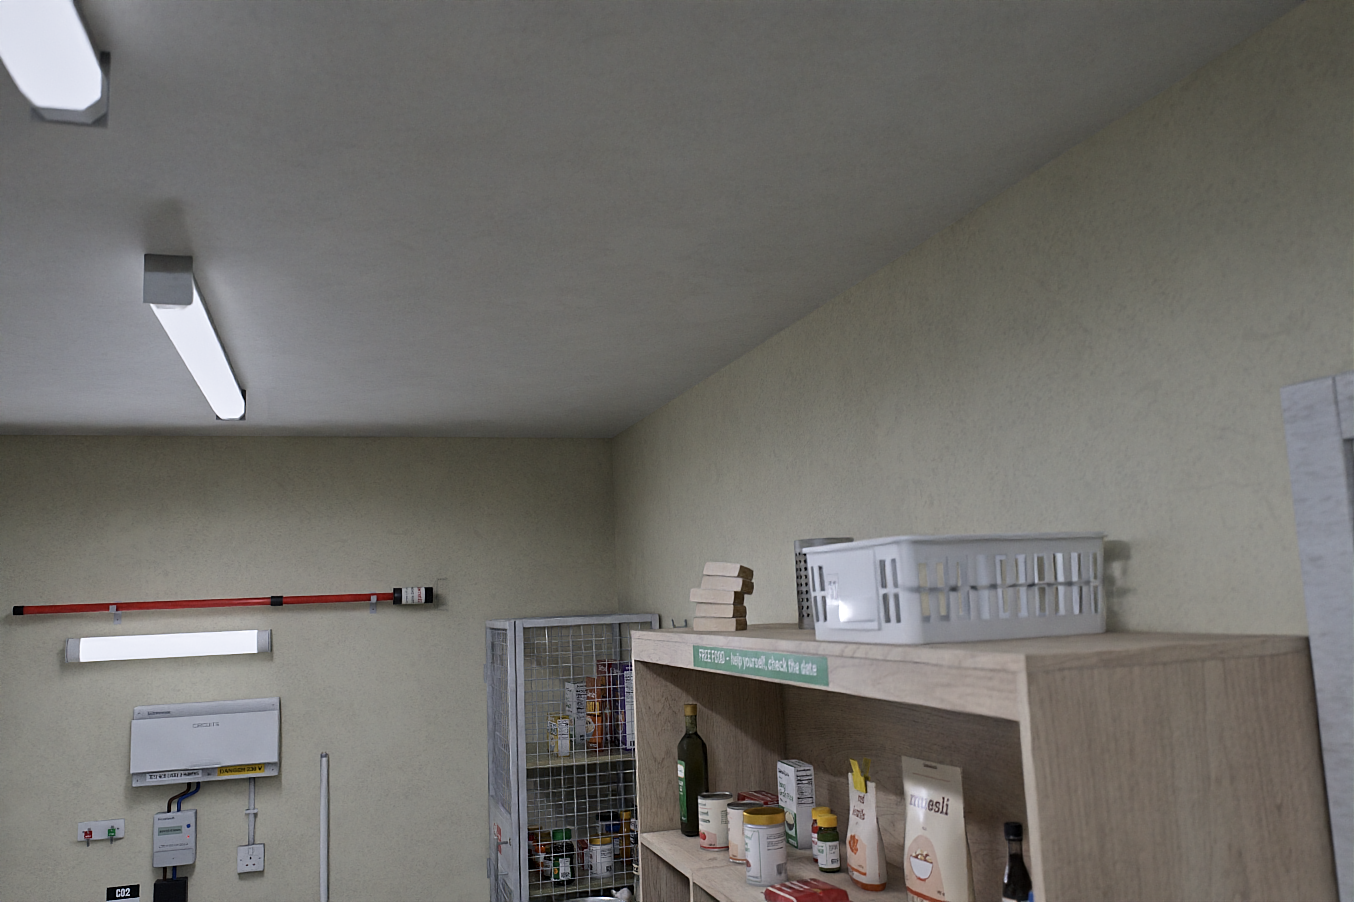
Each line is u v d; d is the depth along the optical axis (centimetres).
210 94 135.6
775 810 206.7
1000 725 179.3
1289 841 117.8
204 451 389.5
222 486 389.7
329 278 212.4
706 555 324.6
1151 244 147.7
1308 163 123.9
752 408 288.9
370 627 398.0
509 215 182.1
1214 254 137.1
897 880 201.6
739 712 262.4
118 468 380.3
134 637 367.3
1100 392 157.5
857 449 230.8
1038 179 171.4
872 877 194.9
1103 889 110.1
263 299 224.7
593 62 131.6
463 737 402.3
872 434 224.3
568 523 425.6
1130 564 151.5
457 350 276.4
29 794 358.5
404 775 394.3
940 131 155.7
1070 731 111.6
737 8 120.8
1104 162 156.7
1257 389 130.7
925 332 204.2
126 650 365.0
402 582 403.6
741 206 182.4
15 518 368.6
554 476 426.5
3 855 354.0
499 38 125.1
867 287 226.5
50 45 105.5
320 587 394.8
